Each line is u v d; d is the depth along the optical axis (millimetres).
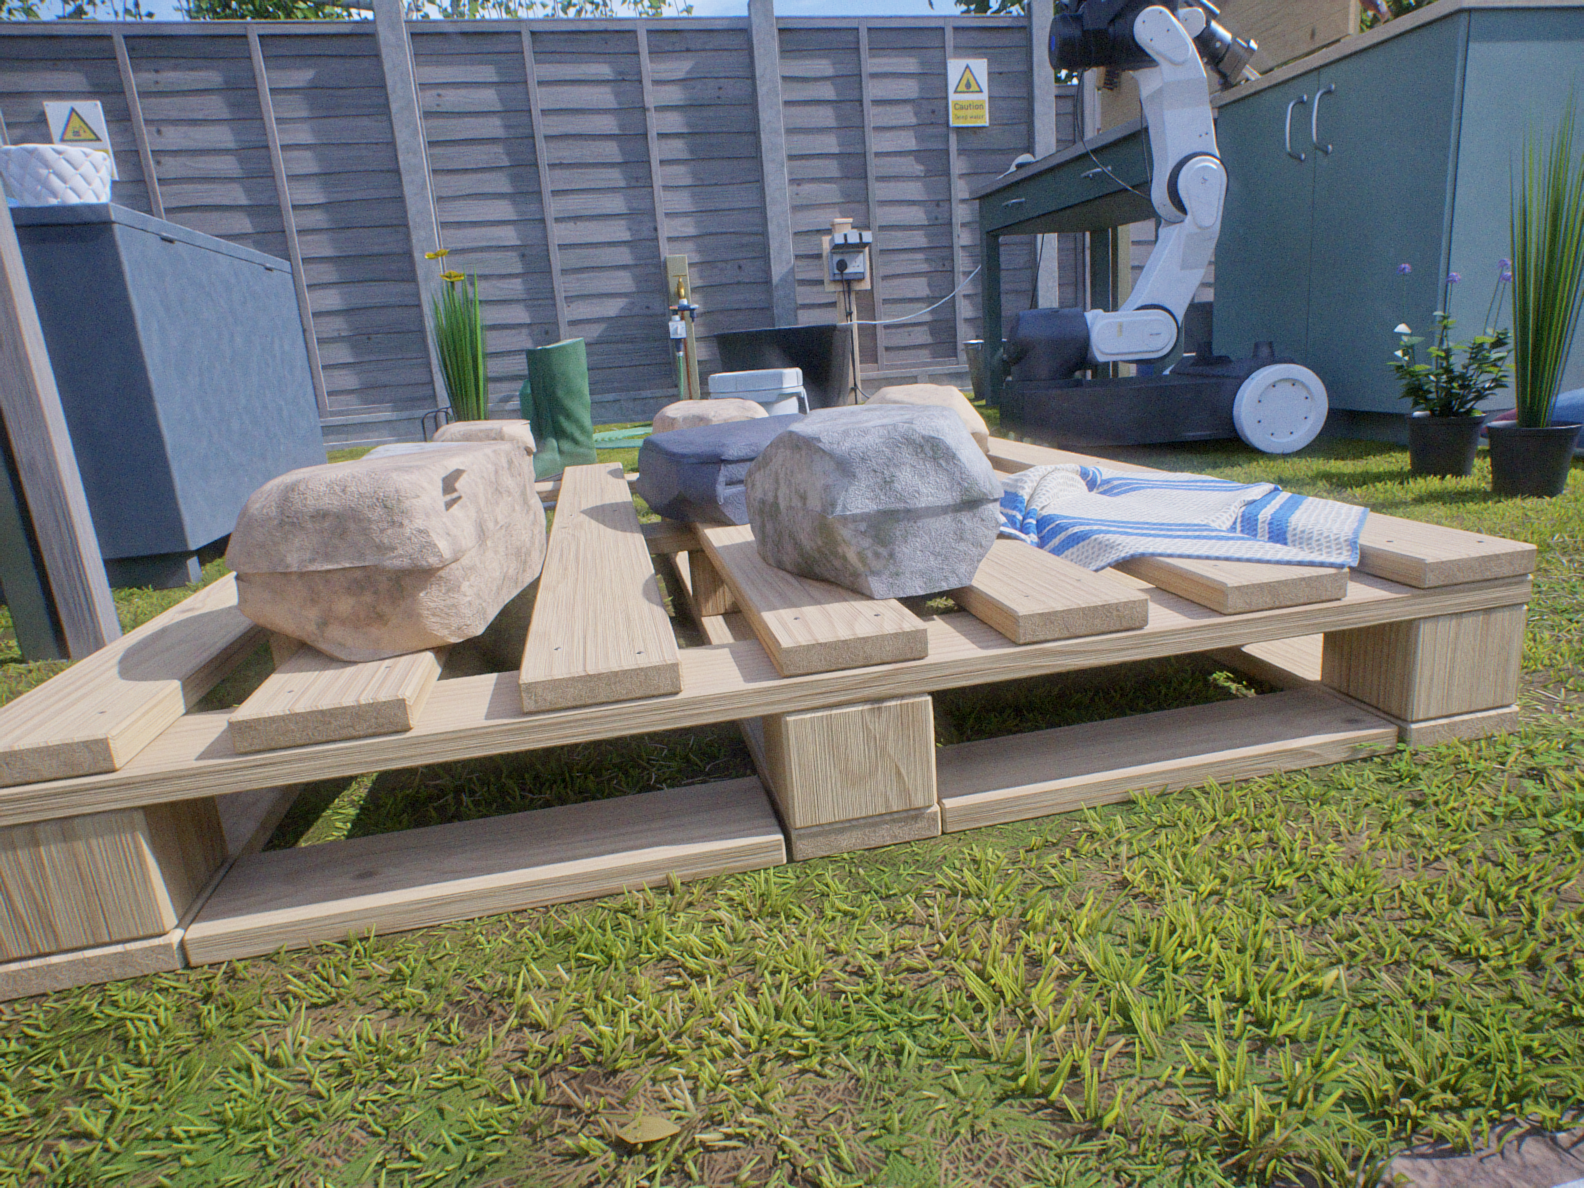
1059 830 653
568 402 2681
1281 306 2529
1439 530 774
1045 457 1369
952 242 5078
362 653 623
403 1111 444
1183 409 2301
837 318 5046
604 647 621
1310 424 2259
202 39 4173
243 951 569
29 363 1158
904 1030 475
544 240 4654
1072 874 600
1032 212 3674
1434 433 1804
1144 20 2215
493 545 713
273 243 4408
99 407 1569
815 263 4959
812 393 4316
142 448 1597
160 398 1595
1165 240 2411
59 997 547
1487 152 2004
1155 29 2220
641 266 4781
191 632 735
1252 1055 442
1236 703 787
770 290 4924
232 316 1968
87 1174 421
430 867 617
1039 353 2407
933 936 548
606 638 640
